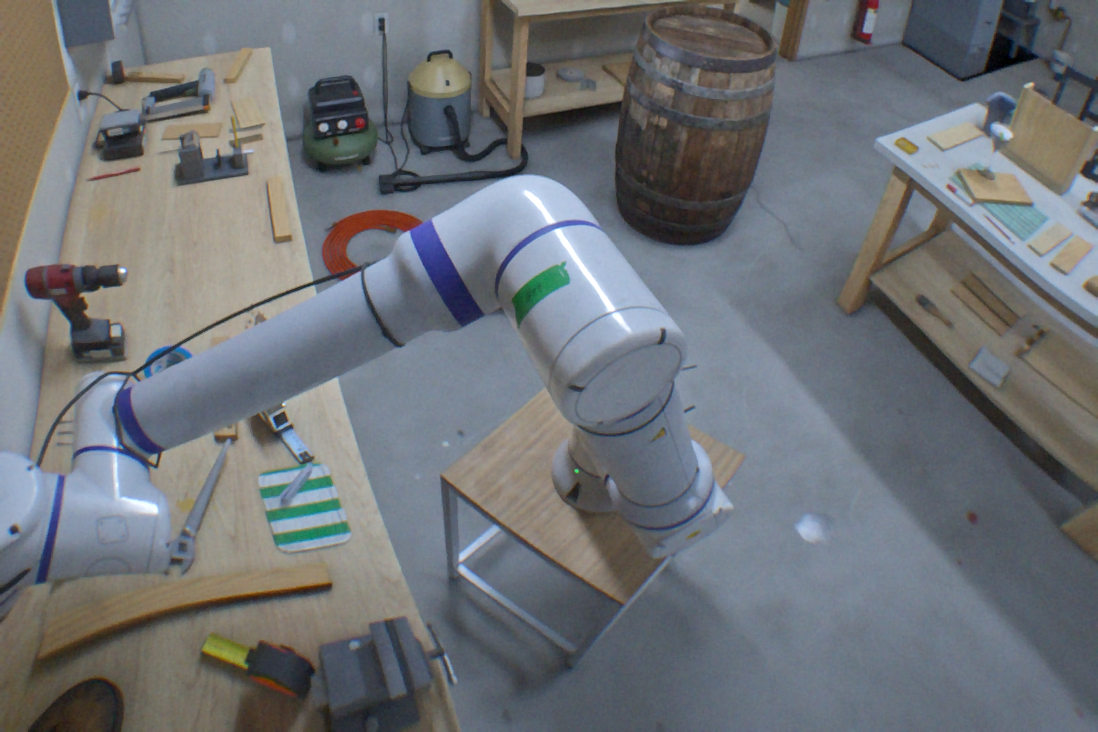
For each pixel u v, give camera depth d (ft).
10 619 2.070
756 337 7.680
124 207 4.871
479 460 3.869
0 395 2.586
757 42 8.616
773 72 8.306
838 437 6.129
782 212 9.996
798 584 4.543
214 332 3.869
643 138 8.732
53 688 1.913
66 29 5.200
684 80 8.089
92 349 3.388
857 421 6.291
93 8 5.241
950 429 5.897
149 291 4.096
